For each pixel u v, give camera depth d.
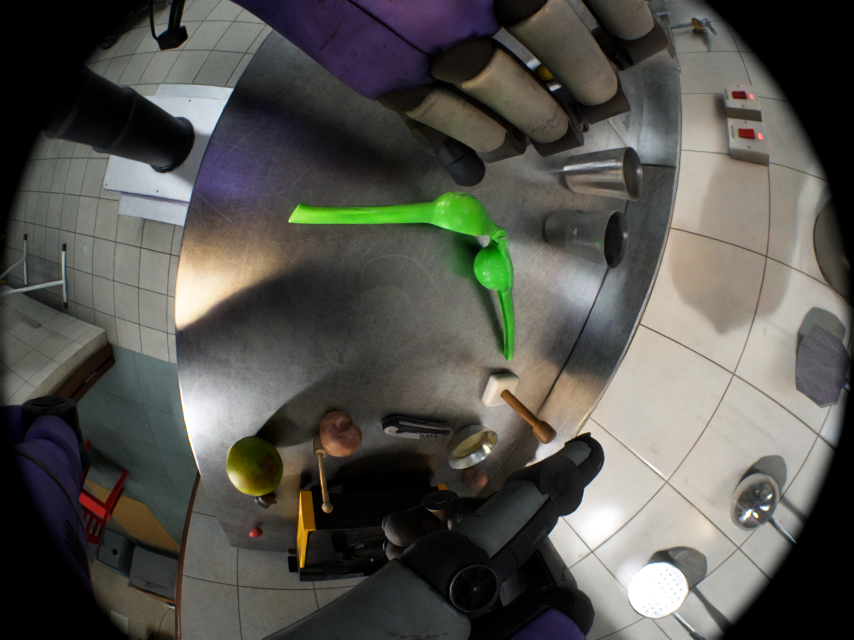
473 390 0.367
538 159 0.256
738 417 0.144
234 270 0.188
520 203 0.272
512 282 0.239
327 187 0.194
